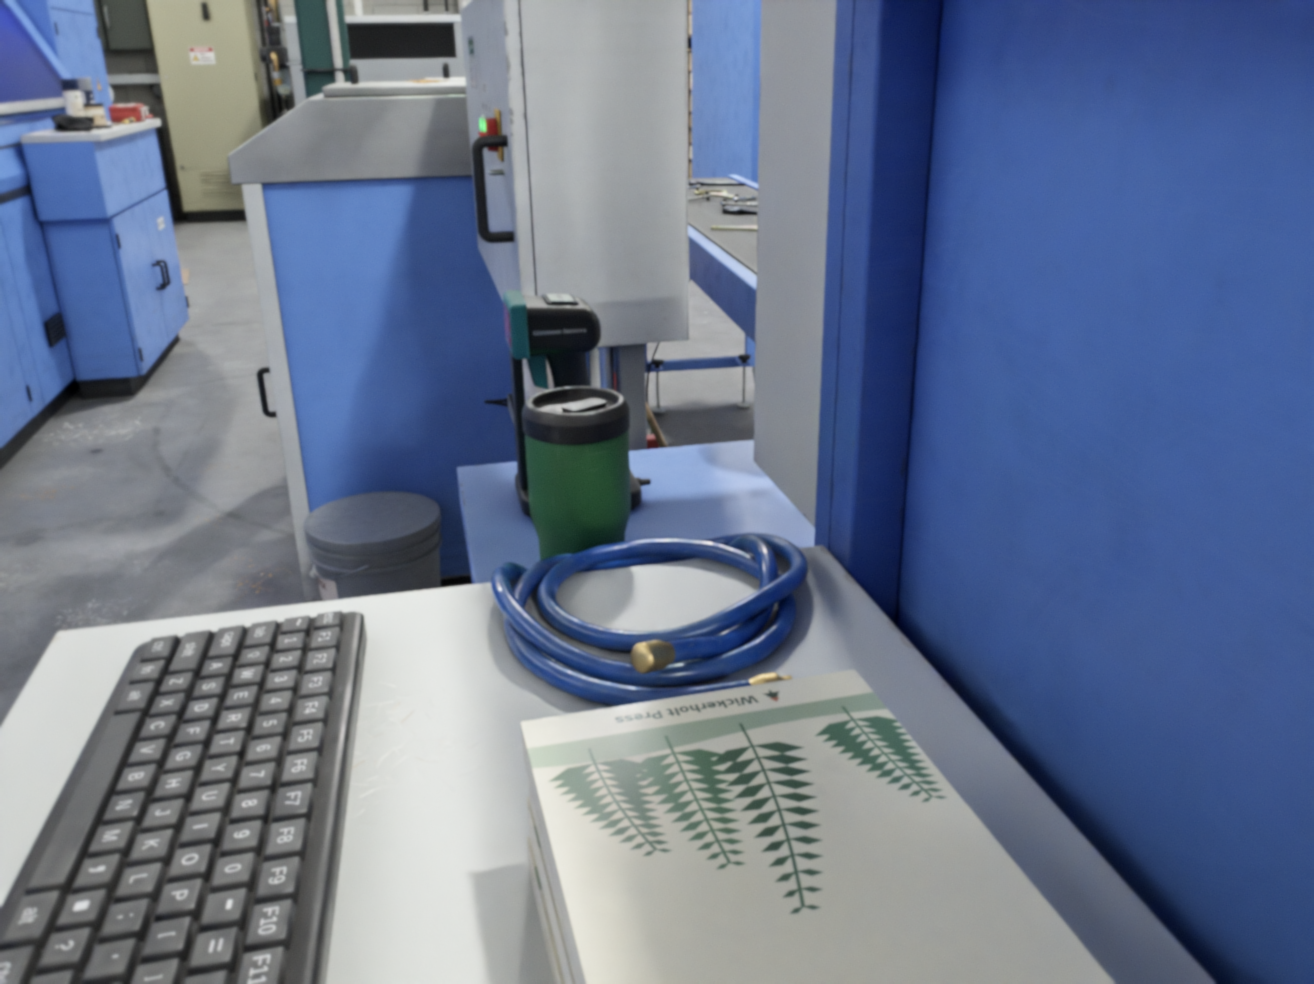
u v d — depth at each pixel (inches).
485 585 29.27
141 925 16.73
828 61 29.63
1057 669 23.08
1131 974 16.57
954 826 15.29
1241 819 18.04
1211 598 18.23
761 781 16.31
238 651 24.73
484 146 58.47
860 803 15.79
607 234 59.47
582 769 16.66
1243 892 18.17
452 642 26.42
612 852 14.91
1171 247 18.36
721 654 24.88
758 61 286.38
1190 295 18.02
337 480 103.45
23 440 160.76
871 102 25.72
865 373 28.02
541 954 17.13
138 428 167.94
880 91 25.50
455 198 96.69
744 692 18.61
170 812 19.19
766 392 37.85
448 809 20.50
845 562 30.27
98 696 24.42
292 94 397.57
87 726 23.31
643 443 65.61
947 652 28.11
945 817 15.47
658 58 56.80
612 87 56.80
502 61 57.23
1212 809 18.72
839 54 27.29
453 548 108.55
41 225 172.01
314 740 20.96
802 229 32.83
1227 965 18.74
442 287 99.21
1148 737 20.26
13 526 132.55
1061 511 22.35
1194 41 17.38
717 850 14.91
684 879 14.39
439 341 100.90
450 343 101.19
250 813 19.01
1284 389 16.25
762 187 36.14
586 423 30.98
